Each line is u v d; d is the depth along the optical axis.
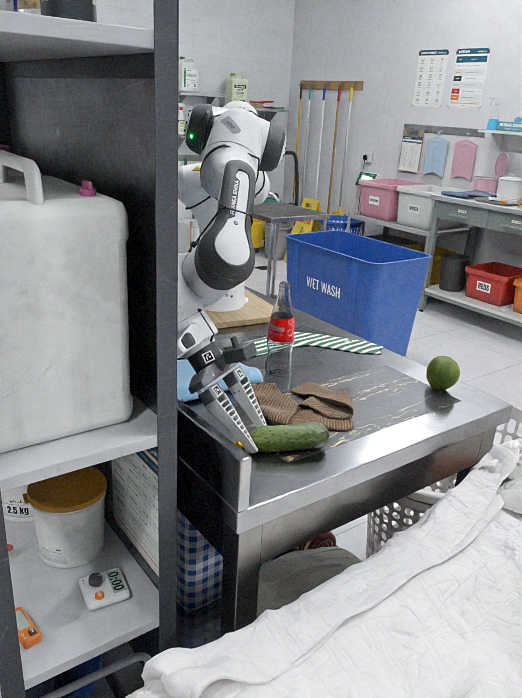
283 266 5.816
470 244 4.838
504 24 4.374
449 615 0.961
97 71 0.903
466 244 4.895
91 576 1.067
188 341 0.995
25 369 0.804
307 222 5.766
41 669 0.924
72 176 1.068
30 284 0.771
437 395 1.313
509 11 4.329
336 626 0.898
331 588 0.987
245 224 1.036
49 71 1.059
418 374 1.415
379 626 0.920
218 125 1.180
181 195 1.596
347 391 1.307
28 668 0.924
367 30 5.377
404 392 1.318
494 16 4.424
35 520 1.103
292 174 6.532
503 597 0.992
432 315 4.647
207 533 1.035
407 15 5.017
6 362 0.786
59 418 0.855
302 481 0.984
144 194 0.857
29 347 0.797
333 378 1.368
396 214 5.023
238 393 1.087
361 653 0.886
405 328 3.320
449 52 4.768
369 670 0.871
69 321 0.818
